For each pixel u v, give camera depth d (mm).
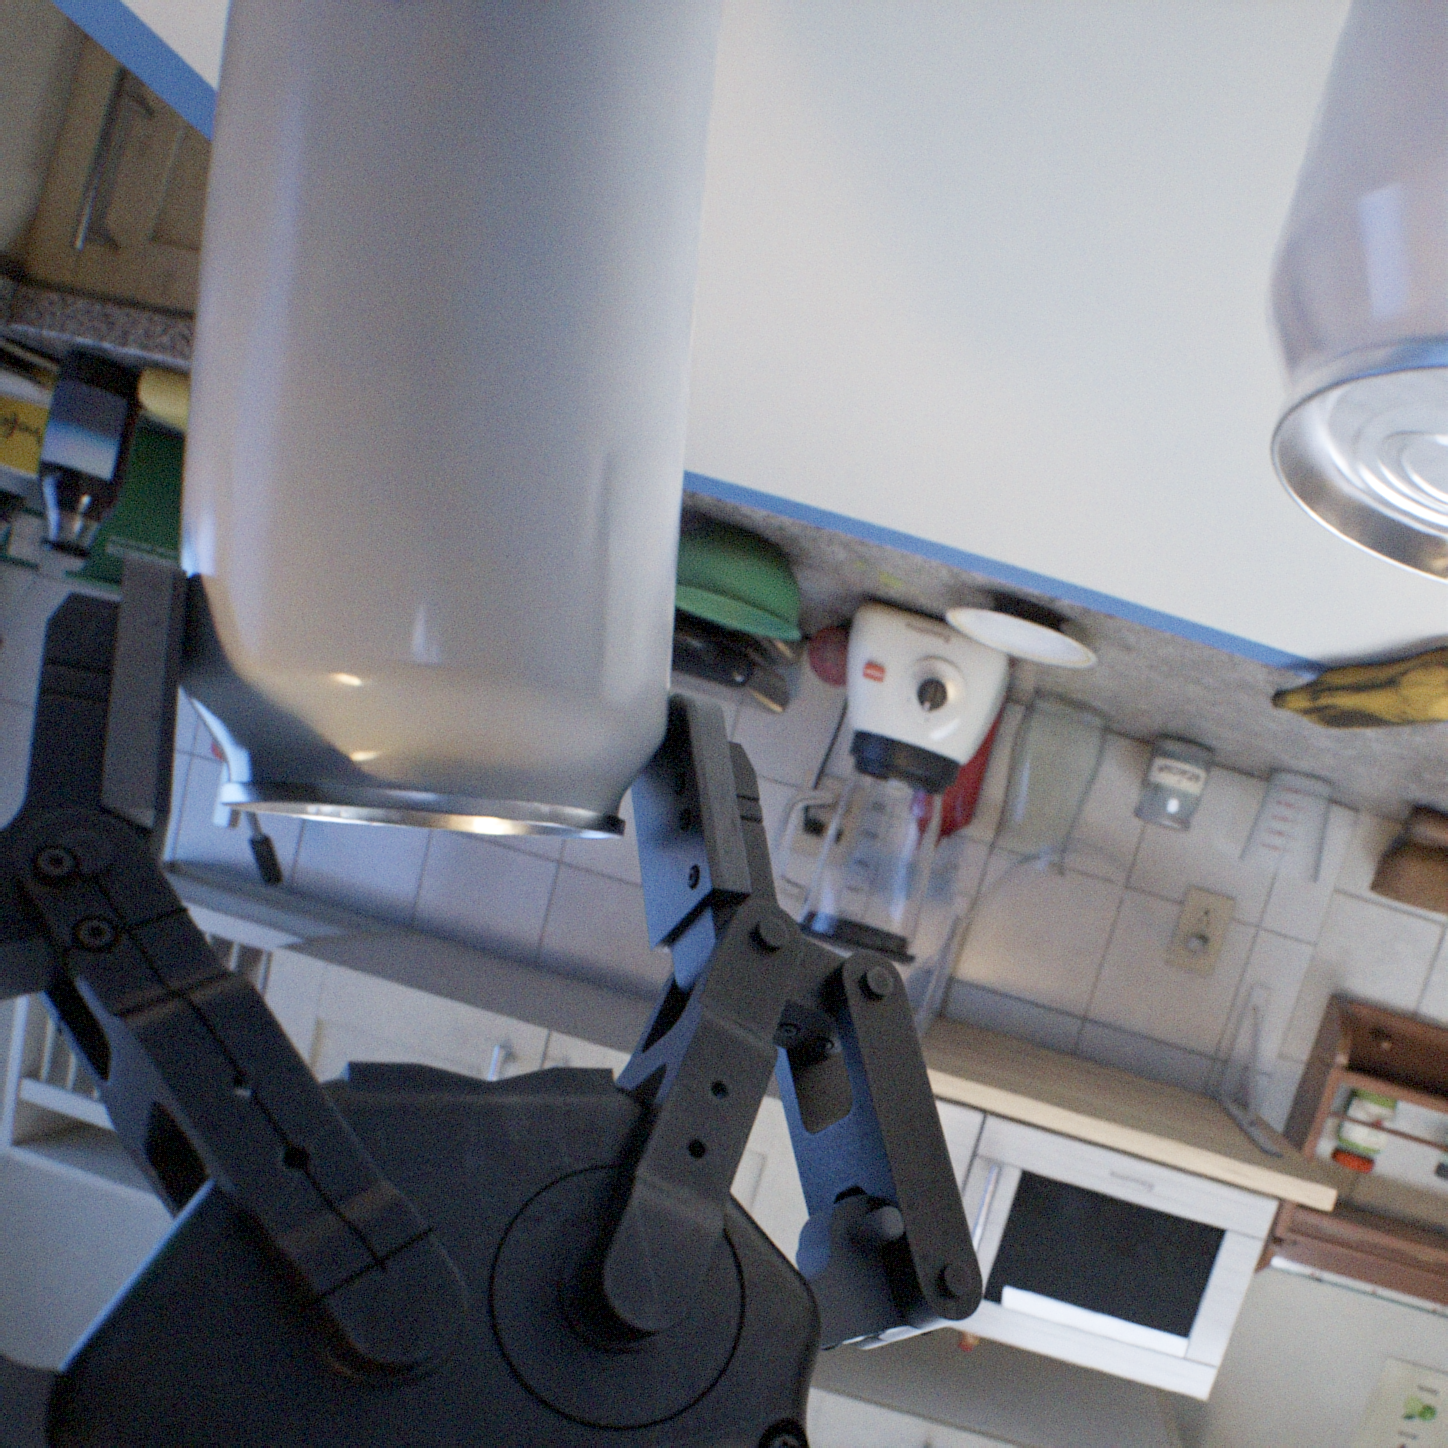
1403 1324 1635
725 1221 139
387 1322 101
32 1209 1657
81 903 102
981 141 316
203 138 880
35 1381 93
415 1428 107
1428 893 1387
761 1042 146
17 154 846
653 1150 129
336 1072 1275
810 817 1517
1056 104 290
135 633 115
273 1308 102
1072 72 276
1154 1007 1556
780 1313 139
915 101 305
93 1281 1674
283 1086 105
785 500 785
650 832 174
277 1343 102
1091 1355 1241
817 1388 1318
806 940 170
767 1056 145
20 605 1496
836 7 273
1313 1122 1458
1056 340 432
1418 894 1389
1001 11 260
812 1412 1321
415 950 1438
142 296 896
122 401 926
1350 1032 1457
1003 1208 1216
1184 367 423
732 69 311
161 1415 93
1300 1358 1647
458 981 1344
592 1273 120
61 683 112
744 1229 140
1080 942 1544
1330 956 1546
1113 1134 1165
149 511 1215
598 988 1551
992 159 324
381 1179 108
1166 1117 1297
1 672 1512
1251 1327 1640
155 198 882
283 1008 1256
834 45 289
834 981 168
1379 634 681
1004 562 780
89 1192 1650
